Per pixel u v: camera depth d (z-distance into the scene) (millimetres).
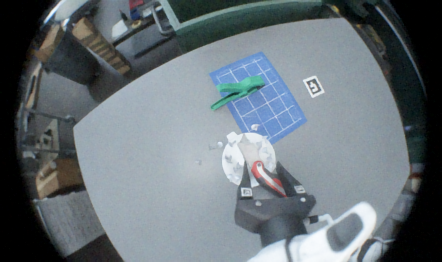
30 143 1228
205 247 348
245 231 359
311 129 411
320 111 422
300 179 385
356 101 429
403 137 393
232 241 352
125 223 357
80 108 1325
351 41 493
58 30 557
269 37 474
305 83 439
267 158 319
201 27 476
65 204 585
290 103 424
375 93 438
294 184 173
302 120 414
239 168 315
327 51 470
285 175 198
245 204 137
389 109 424
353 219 56
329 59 462
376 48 908
